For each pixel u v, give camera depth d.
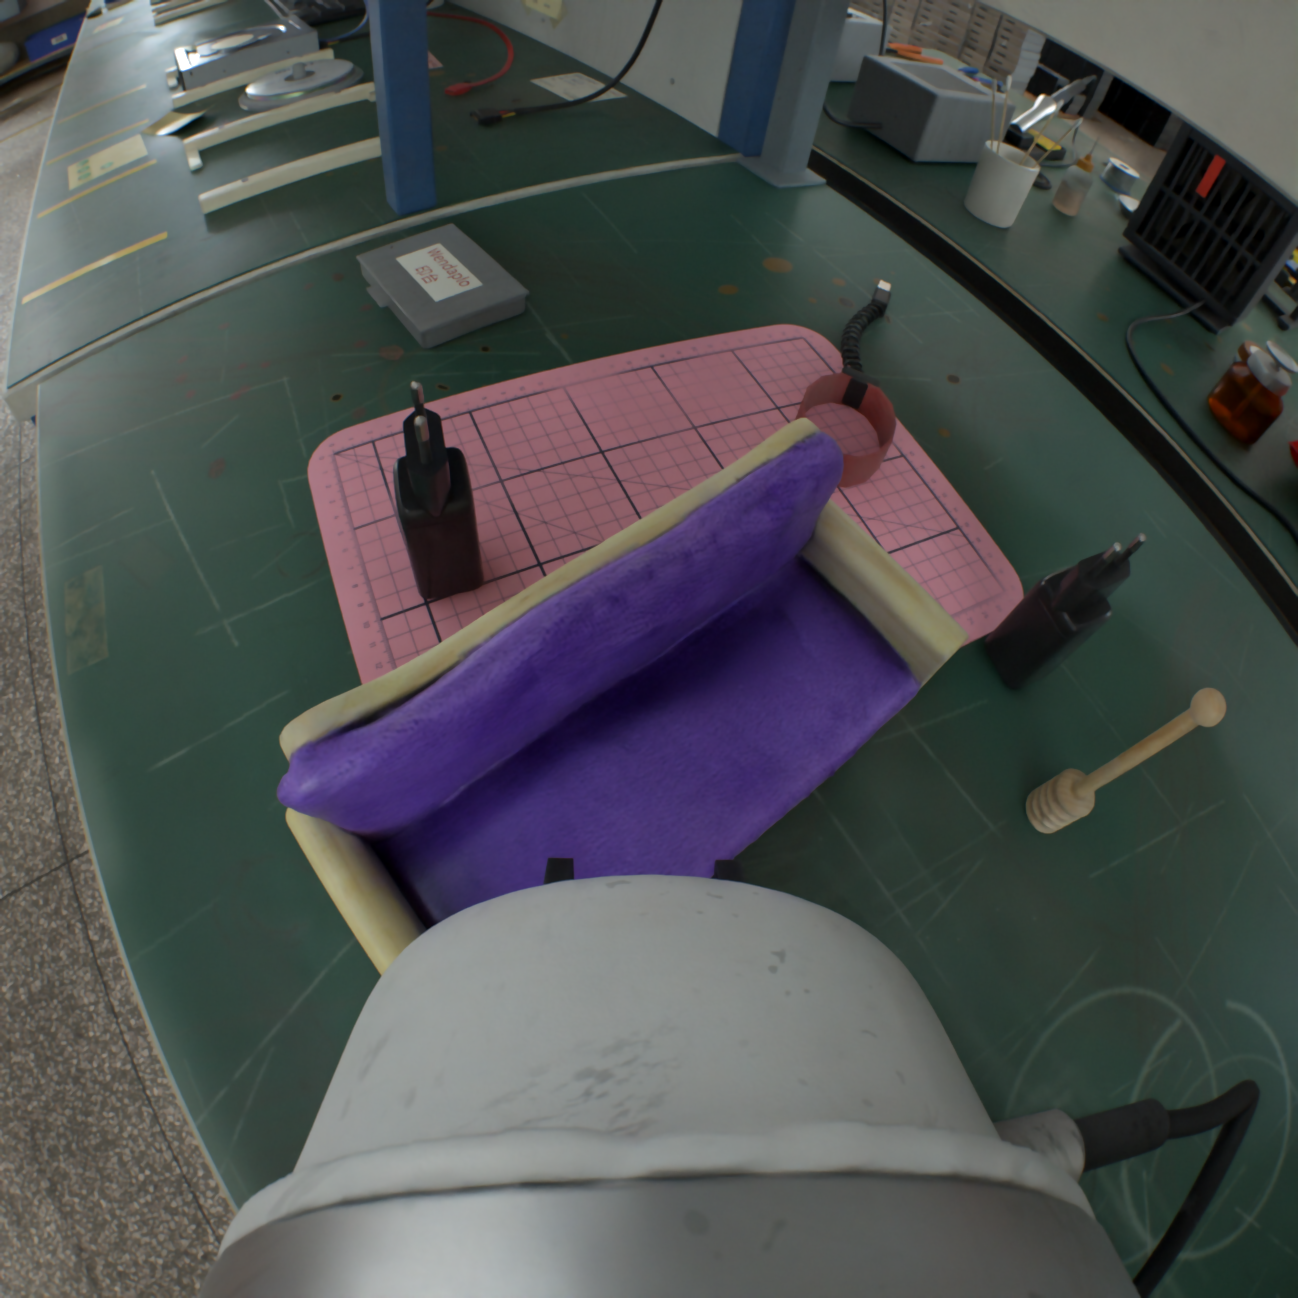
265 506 0.310
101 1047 0.779
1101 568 0.240
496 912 0.079
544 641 0.185
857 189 0.624
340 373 0.356
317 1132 0.055
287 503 0.312
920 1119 0.050
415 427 0.216
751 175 0.516
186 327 0.369
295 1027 0.212
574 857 0.205
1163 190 0.552
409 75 0.350
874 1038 0.060
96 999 0.810
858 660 0.246
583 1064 0.054
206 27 0.763
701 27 0.484
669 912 0.075
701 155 0.526
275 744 0.259
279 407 0.341
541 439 0.341
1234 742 0.310
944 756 0.289
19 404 0.350
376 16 0.310
